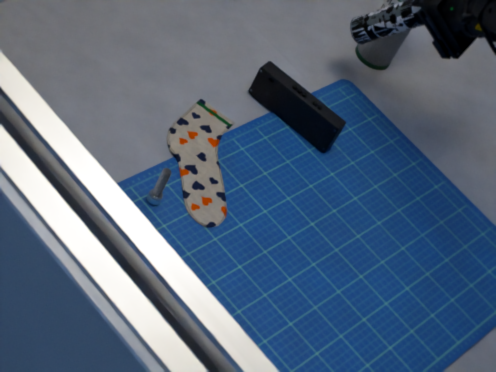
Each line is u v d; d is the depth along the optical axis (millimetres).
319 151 1618
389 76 1806
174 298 417
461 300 1529
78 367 423
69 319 415
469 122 1807
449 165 1715
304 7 1841
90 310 402
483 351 1486
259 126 1604
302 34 1791
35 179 427
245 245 1444
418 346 1443
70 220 420
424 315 1484
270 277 1424
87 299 401
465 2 1471
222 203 1474
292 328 1383
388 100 1764
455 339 1477
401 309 1475
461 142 1765
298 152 1599
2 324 453
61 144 444
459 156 1739
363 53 1795
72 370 426
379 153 1666
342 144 1648
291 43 1765
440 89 1836
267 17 1785
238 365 406
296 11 1826
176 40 1663
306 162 1592
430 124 1764
